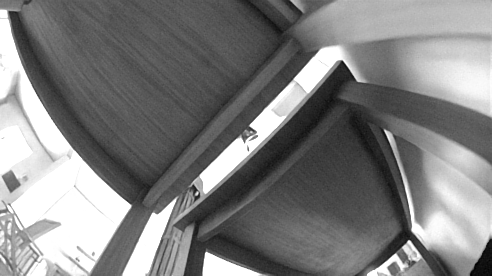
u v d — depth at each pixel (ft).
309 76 2.148
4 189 2.234
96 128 1.154
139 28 0.976
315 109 1.106
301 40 0.779
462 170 0.173
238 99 0.897
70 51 0.990
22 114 7.204
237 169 1.226
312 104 1.098
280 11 0.780
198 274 0.889
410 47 0.456
